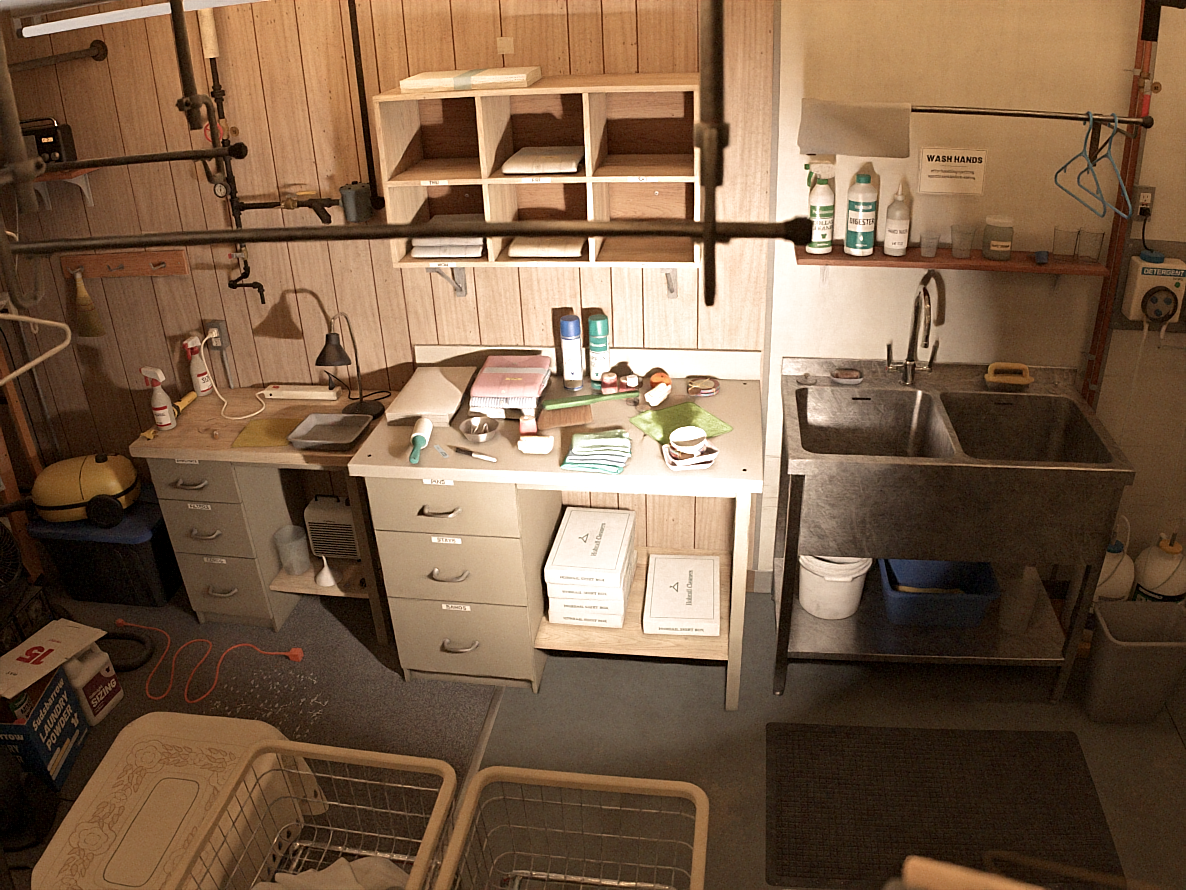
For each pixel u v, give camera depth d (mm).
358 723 2904
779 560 3274
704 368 3028
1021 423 2851
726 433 2694
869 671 3015
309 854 2438
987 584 2894
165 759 2265
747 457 2560
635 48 2606
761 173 2724
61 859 1940
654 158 2673
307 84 2795
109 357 3403
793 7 2482
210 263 3146
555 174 2516
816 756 2689
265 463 2955
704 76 923
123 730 2322
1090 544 2485
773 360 3002
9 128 1062
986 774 2566
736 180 2746
